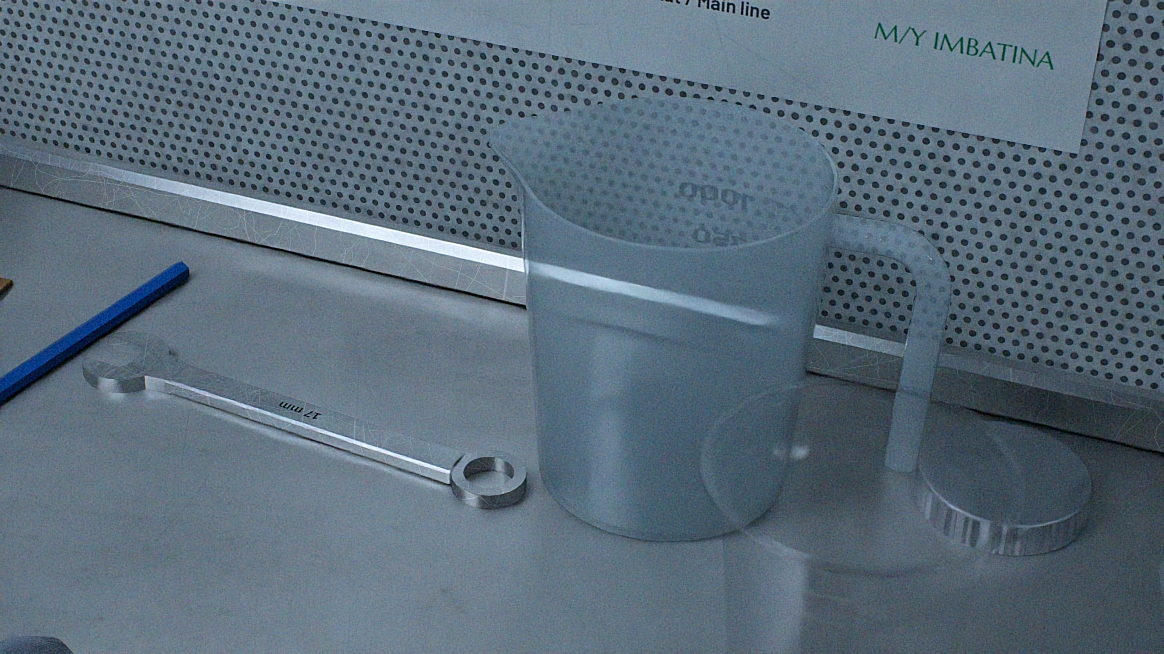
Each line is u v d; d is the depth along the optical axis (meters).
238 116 0.907
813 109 0.798
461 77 0.852
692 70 0.808
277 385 0.831
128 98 0.926
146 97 0.921
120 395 0.822
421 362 0.848
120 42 0.910
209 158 0.926
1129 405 0.796
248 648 0.696
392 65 0.862
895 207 0.807
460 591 0.724
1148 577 0.740
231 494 0.769
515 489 0.765
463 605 0.718
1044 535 0.746
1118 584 0.737
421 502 0.767
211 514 0.758
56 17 0.917
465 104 0.858
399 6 0.844
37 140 0.960
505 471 0.782
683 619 0.714
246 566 0.733
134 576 0.727
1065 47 0.745
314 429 0.795
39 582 0.723
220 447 0.794
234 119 0.909
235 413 0.811
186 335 0.861
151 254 0.917
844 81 0.786
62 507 0.760
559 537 0.751
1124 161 0.760
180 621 0.707
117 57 0.916
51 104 0.945
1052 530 0.744
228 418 0.810
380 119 0.879
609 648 0.700
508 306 0.887
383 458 0.785
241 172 0.924
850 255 0.826
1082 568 0.744
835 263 0.831
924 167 0.793
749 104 0.807
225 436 0.800
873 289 0.831
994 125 0.772
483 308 0.885
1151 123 0.749
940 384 0.822
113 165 0.935
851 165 0.804
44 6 0.916
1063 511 0.748
